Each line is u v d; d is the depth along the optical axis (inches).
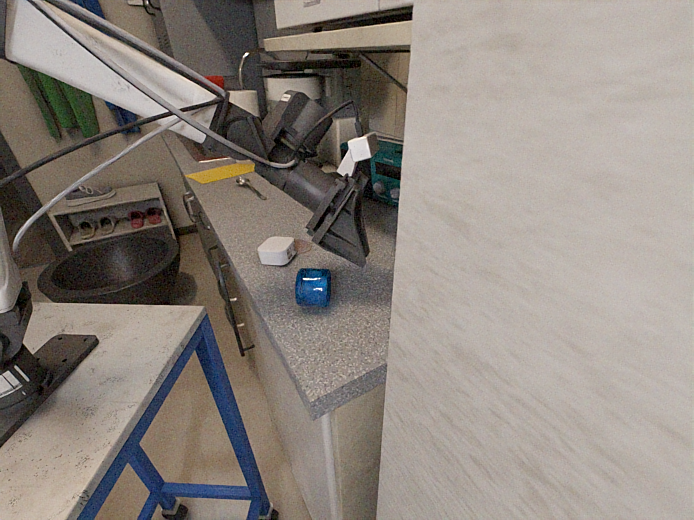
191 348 20.84
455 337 8.05
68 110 76.01
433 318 8.60
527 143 5.14
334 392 15.22
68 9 10.50
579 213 4.79
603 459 5.59
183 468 45.88
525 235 5.63
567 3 4.19
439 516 11.72
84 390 16.85
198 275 86.27
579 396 5.63
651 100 3.78
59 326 20.89
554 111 4.68
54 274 60.81
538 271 5.61
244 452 30.65
